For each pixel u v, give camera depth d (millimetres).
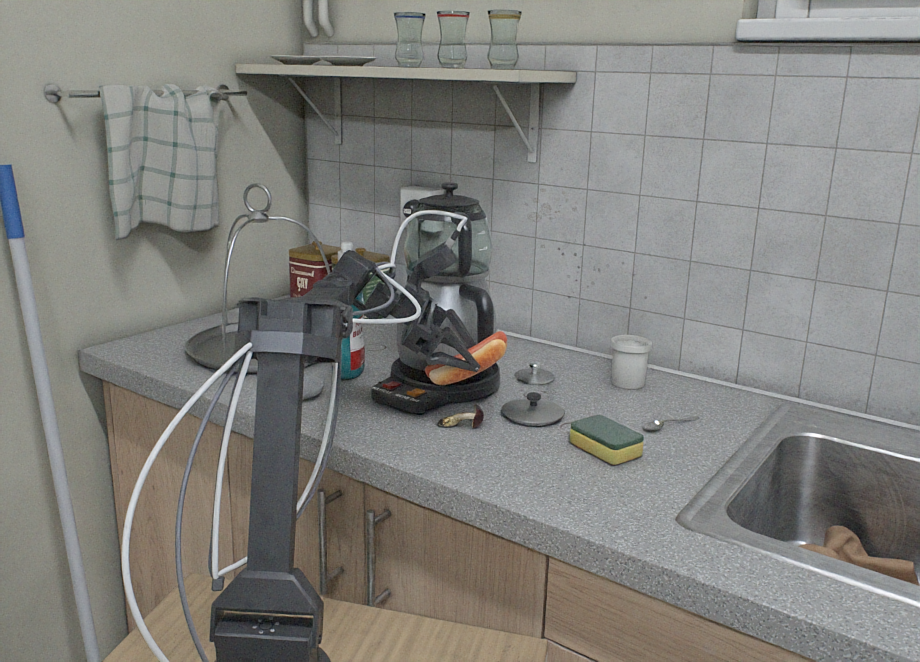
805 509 1231
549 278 1555
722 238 1347
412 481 1065
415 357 1286
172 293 1650
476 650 964
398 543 1165
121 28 1459
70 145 1424
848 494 1194
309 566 1296
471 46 1544
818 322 1287
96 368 1466
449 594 1128
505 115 1534
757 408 1302
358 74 1474
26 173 1371
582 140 1454
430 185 1671
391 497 1153
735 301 1357
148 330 1620
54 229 1428
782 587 845
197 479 1427
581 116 1445
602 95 1414
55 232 1431
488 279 1638
